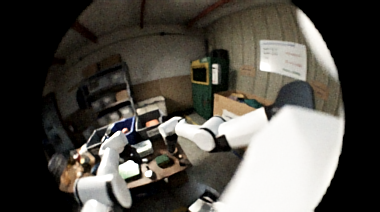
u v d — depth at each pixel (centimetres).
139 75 184.5
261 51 101.6
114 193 7.4
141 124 93.7
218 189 90.6
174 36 176.5
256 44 104.6
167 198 82.6
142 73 186.4
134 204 66.0
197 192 90.3
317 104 38.5
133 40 133.5
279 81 98.3
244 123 19.5
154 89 220.5
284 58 69.9
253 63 129.6
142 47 154.8
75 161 34.0
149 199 78.0
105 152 18.7
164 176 47.2
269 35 71.5
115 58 111.3
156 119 103.7
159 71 206.1
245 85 169.5
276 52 77.5
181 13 109.2
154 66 193.7
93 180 6.9
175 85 245.4
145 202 72.9
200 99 237.4
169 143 51.0
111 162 16.9
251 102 122.7
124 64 135.9
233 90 187.7
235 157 132.3
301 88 7.9
